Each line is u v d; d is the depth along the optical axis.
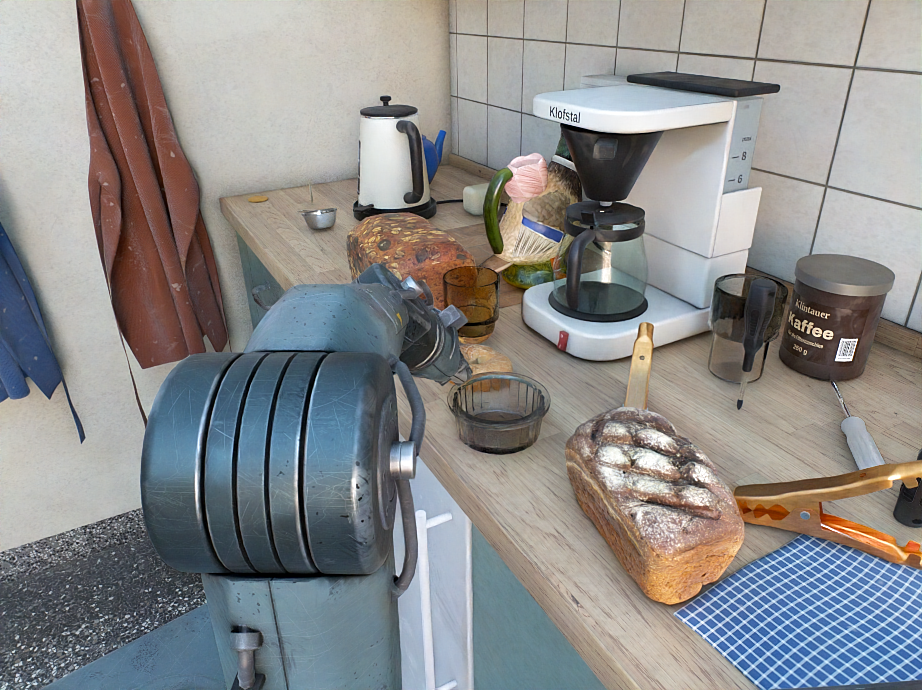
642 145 0.787
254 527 0.237
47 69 1.358
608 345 0.849
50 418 1.634
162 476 0.235
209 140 1.555
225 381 0.250
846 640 0.494
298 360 0.262
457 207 1.505
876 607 0.520
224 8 1.464
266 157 1.632
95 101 1.370
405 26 1.665
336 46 1.606
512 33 1.481
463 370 0.650
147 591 1.712
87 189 1.477
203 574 0.278
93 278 1.555
